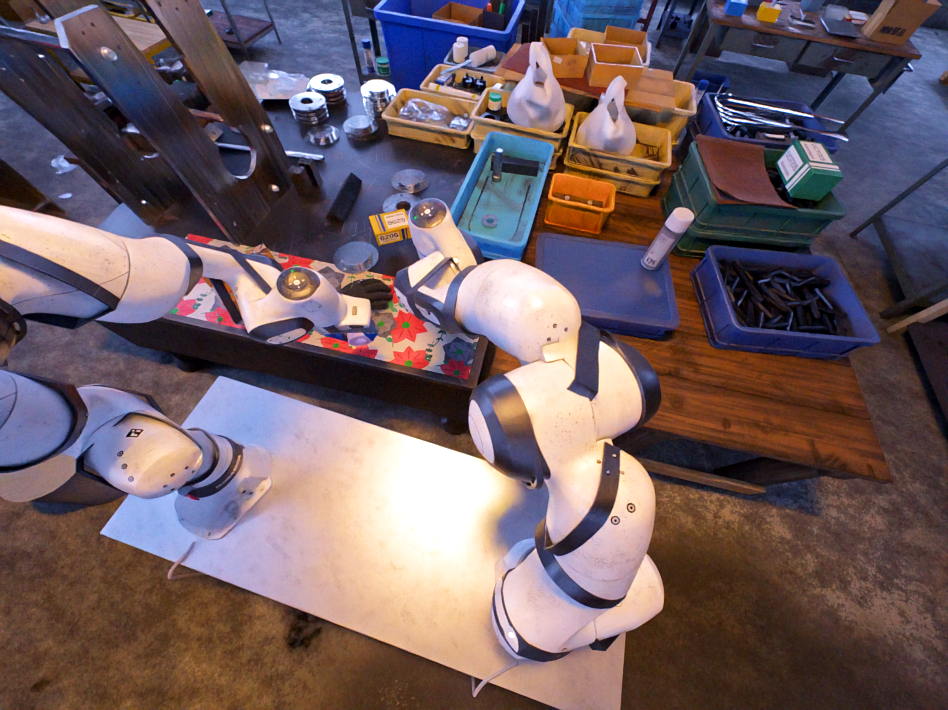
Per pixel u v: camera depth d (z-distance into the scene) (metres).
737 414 1.052
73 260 0.358
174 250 0.482
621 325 1.116
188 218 1.315
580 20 1.907
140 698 1.115
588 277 1.158
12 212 0.332
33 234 0.335
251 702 1.126
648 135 1.546
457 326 0.470
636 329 1.135
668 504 1.500
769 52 2.178
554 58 1.447
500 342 0.387
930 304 1.940
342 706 1.134
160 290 0.435
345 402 1.638
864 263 2.324
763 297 1.168
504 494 0.868
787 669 1.248
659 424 1.021
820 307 1.165
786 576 1.392
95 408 0.509
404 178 1.472
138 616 1.214
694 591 1.349
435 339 1.117
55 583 1.245
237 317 0.649
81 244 0.366
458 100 1.691
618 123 1.336
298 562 0.773
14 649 1.154
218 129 1.564
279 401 0.950
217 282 0.629
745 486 1.364
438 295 0.495
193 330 1.169
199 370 1.674
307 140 1.589
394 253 1.290
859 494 1.570
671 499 1.511
